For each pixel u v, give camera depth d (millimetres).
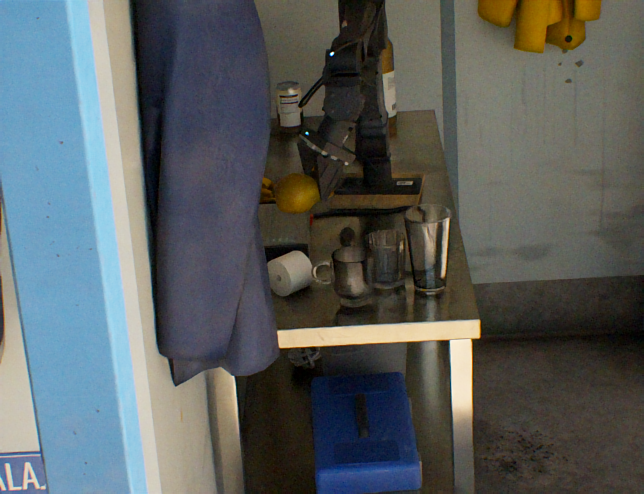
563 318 4118
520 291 4087
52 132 1056
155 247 2123
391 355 3326
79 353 1126
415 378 3561
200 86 2017
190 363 2242
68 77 1039
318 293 2763
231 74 2041
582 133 3901
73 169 1067
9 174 1069
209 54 2014
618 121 3887
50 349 1125
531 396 3808
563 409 3738
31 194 1075
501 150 3923
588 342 4062
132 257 1925
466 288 2742
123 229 1910
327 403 3111
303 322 2654
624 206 3983
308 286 2794
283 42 3812
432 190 3208
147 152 2046
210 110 2035
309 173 2814
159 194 2040
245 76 2057
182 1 1982
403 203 3120
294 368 3646
